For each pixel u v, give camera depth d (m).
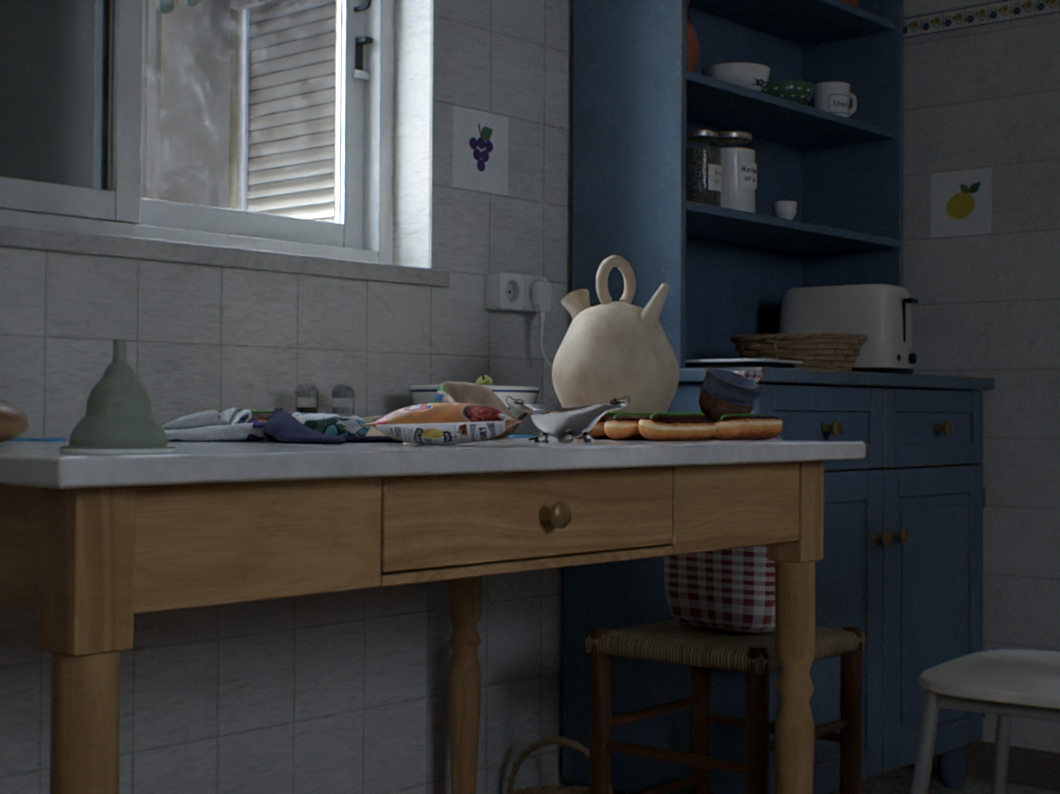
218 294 2.365
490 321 2.823
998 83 3.391
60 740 1.317
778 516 2.132
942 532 3.176
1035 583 3.318
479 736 2.795
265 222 2.605
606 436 2.233
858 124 3.310
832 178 3.534
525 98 2.900
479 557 1.680
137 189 2.380
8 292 2.101
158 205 2.444
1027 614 3.328
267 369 2.435
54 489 1.324
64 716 1.316
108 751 1.327
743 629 2.431
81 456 1.261
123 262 2.238
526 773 2.890
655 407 2.319
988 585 3.388
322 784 2.515
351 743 2.563
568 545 1.793
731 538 2.045
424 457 1.549
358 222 2.763
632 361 2.285
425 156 2.724
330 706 2.529
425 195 2.722
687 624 2.510
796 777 2.178
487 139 2.820
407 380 2.665
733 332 3.371
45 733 2.139
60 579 1.316
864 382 2.899
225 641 2.371
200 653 2.336
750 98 3.005
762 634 2.464
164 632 2.287
